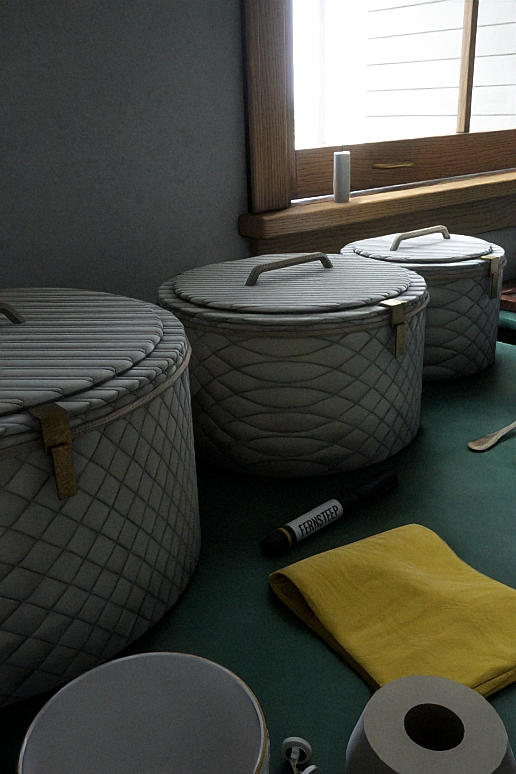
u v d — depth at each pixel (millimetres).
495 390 785
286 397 585
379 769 278
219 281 661
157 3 741
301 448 602
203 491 604
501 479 605
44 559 371
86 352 420
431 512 561
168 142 792
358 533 538
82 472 371
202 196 839
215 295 614
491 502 572
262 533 542
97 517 385
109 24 715
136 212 790
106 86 730
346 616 441
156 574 436
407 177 1102
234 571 500
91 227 761
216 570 502
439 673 397
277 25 826
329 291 613
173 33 761
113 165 758
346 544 525
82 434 364
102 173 753
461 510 562
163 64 763
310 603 444
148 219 802
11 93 674
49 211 727
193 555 488
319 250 962
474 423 709
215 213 857
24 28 666
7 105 674
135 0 725
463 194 1070
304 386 581
